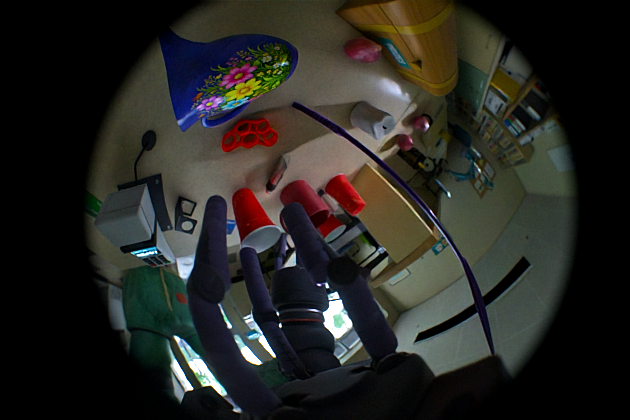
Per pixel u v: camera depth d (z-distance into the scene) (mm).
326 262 66
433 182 2636
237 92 71
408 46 76
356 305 53
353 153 415
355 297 55
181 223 150
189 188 168
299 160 317
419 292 3017
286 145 264
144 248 53
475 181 1908
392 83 248
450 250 2490
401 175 874
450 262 2482
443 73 108
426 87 196
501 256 1090
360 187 523
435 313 1991
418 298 3028
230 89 62
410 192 121
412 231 426
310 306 164
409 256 435
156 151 65
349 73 188
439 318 1698
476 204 1971
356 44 99
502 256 1055
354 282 59
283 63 73
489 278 1130
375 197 493
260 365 123
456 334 866
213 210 54
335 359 109
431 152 970
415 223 417
